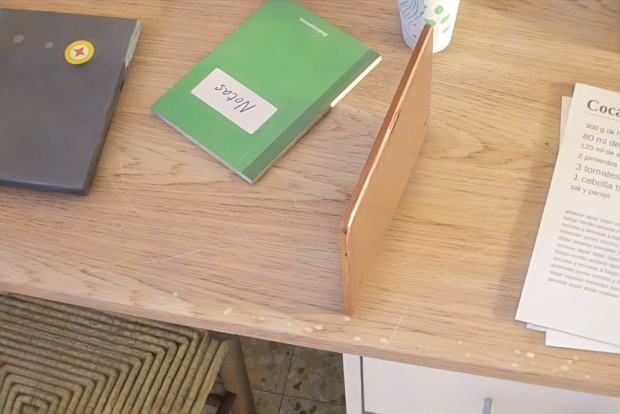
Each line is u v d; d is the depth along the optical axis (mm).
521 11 1375
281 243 1234
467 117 1302
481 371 1164
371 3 1391
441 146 1285
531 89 1317
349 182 1267
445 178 1264
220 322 1195
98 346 1513
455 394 1274
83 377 1493
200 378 1491
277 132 1292
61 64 1338
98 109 1303
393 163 1150
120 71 1329
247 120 1303
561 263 1203
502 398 1258
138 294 1213
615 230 1218
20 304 1548
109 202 1270
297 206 1256
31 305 1547
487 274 1204
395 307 1191
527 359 1154
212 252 1233
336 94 1314
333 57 1340
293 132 1291
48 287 1222
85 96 1313
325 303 1197
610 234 1216
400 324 1181
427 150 1283
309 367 1975
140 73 1356
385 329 1179
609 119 1289
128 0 1414
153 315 1216
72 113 1302
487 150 1279
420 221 1239
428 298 1194
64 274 1229
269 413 1937
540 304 1181
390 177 1156
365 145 1290
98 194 1276
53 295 1230
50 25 1369
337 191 1263
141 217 1259
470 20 1371
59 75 1330
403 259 1218
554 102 1307
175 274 1222
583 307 1176
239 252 1232
